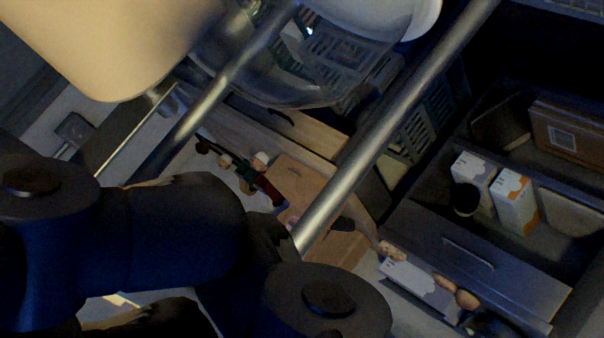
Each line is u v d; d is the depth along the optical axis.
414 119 2.575
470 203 2.219
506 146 2.546
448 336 2.316
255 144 2.358
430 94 2.406
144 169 0.719
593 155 2.248
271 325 0.082
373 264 2.574
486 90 2.339
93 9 0.339
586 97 2.168
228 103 2.350
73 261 0.076
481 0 0.644
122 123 0.433
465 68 2.316
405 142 2.428
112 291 0.081
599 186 2.339
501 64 2.585
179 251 0.082
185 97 2.515
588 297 2.000
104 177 2.959
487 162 2.222
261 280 0.091
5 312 0.070
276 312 0.081
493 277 1.969
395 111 0.618
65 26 0.341
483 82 2.782
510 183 2.132
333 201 0.600
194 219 0.083
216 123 2.543
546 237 2.322
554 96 2.236
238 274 0.093
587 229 2.118
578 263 2.234
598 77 2.255
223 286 0.094
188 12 0.377
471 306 2.005
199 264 0.084
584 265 2.224
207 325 0.099
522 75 2.310
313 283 0.088
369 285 0.092
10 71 2.557
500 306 1.927
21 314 0.075
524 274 1.937
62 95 2.637
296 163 2.096
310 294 0.086
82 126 2.712
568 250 2.269
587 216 2.035
